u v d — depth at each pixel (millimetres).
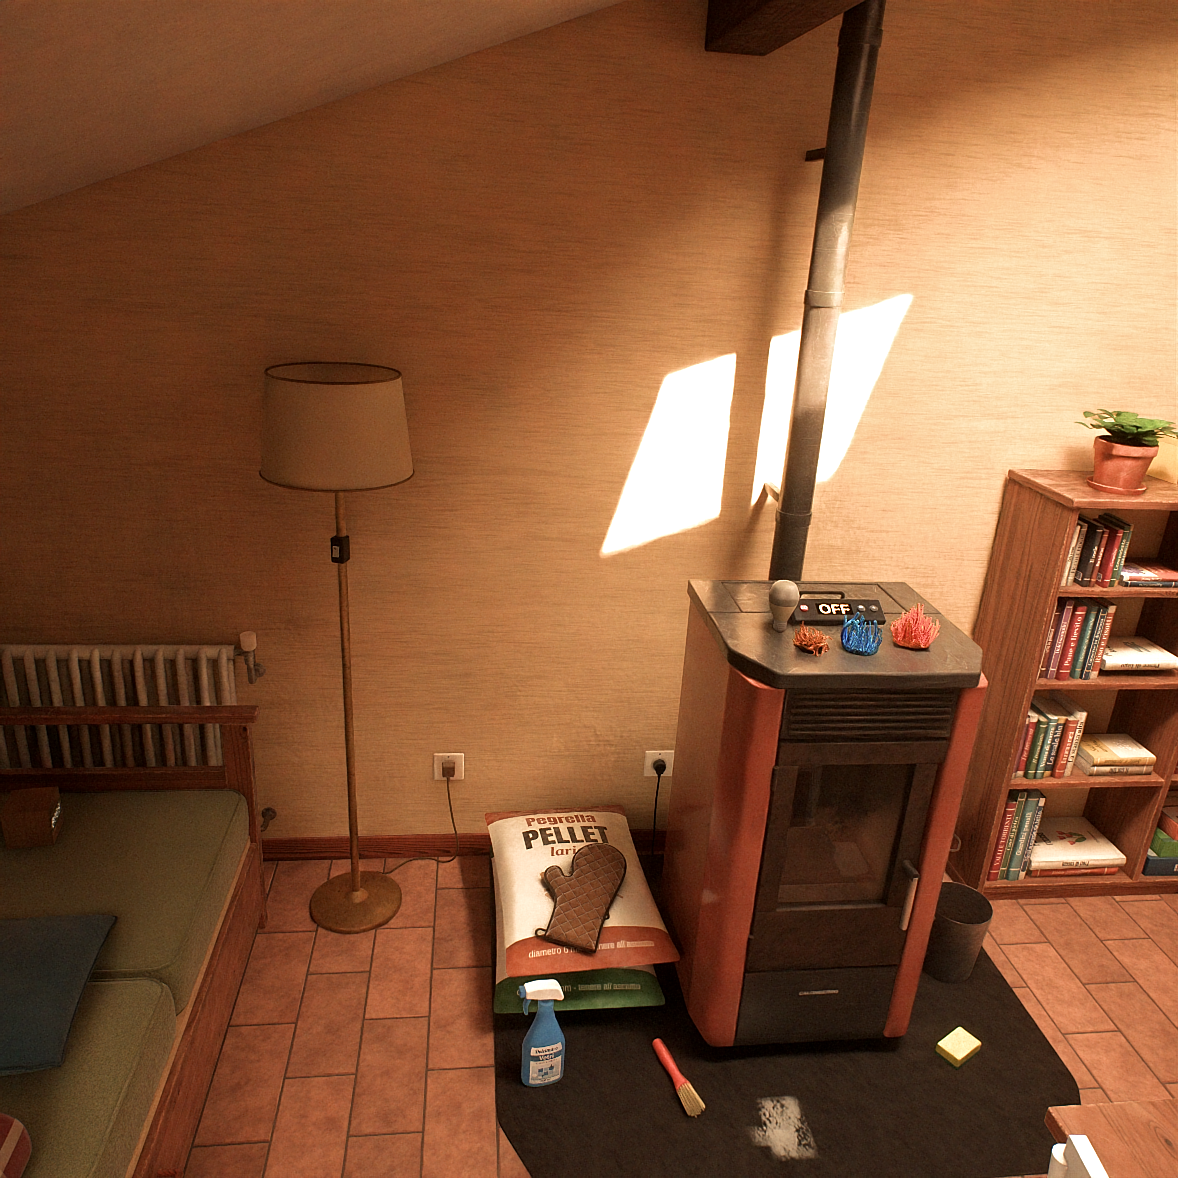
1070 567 2350
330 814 2653
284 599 2406
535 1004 2149
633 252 2198
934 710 1818
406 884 2618
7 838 1973
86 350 2134
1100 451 2295
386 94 2019
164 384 2181
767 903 1947
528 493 2380
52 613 2347
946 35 2108
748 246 2223
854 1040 2191
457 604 2467
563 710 2620
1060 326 2386
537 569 2458
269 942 2382
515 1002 2150
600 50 2037
